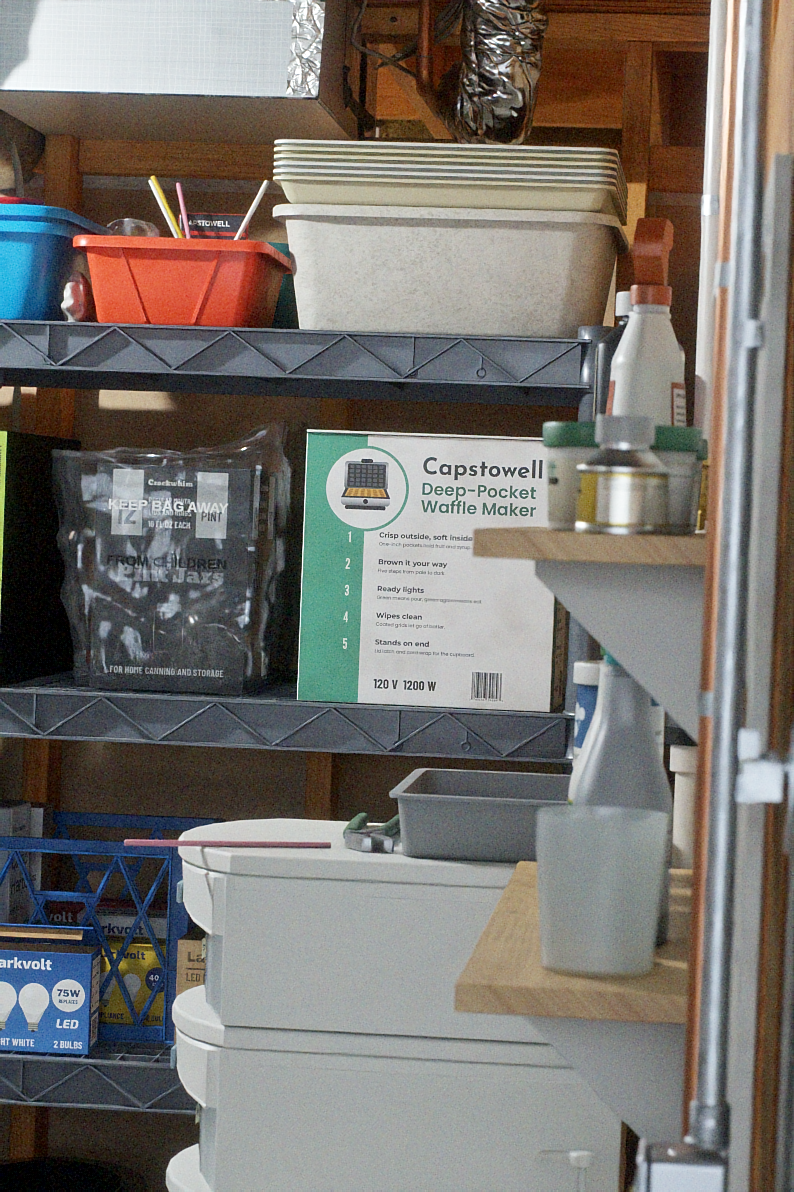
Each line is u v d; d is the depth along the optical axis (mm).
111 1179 3931
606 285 3771
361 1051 2758
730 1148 1734
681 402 2489
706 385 2770
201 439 4348
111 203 4352
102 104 3925
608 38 4190
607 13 4190
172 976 3701
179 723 3557
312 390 4115
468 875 2744
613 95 5568
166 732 3558
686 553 1967
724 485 1753
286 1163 2768
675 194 4270
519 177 3485
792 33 1896
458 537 3538
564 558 1974
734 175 1821
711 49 2770
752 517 1879
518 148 3484
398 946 2753
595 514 1978
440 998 2750
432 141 4266
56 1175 3982
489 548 1979
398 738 3521
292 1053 2764
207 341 3542
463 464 3535
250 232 4334
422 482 3541
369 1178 2761
